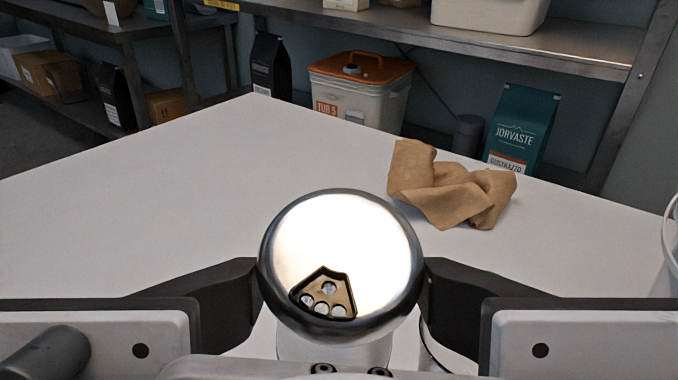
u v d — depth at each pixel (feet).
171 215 2.079
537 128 3.438
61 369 0.214
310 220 0.450
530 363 0.239
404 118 5.438
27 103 9.740
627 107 2.658
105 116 7.193
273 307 0.406
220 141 2.797
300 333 0.397
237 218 2.074
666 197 4.057
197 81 7.801
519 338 0.237
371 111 4.217
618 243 2.001
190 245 1.891
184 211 2.111
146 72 8.732
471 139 4.302
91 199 2.176
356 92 4.179
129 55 5.392
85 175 2.376
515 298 0.265
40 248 1.846
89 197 2.191
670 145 3.865
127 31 5.208
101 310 0.249
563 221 2.139
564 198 2.326
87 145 8.064
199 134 2.879
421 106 5.216
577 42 3.055
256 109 3.299
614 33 3.361
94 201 2.162
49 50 8.404
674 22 2.362
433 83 4.992
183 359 0.190
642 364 0.239
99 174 2.389
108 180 2.338
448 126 5.110
